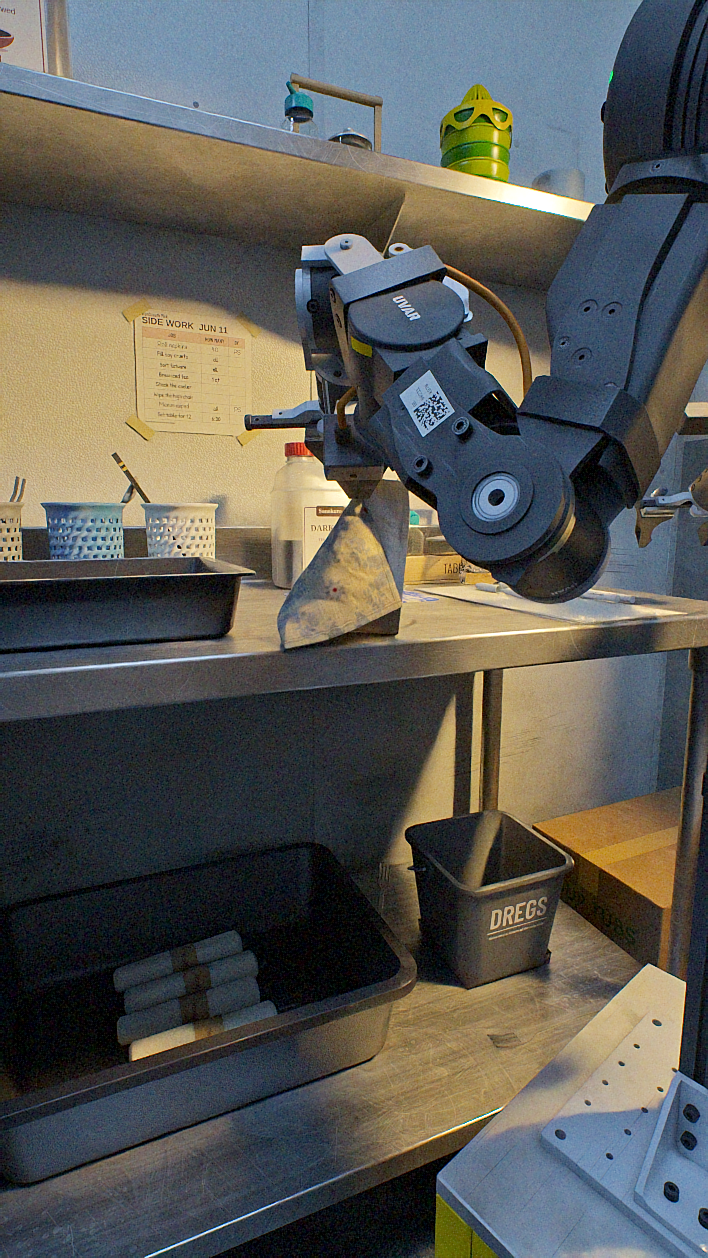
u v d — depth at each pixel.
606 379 0.273
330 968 1.022
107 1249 0.634
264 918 1.120
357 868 1.336
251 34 1.031
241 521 1.139
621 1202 0.469
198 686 0.545
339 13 1.078
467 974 0.979
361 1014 0.817
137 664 0.524
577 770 1.533
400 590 0.615
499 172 0.981
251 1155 0.727
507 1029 0.906
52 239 0.968
